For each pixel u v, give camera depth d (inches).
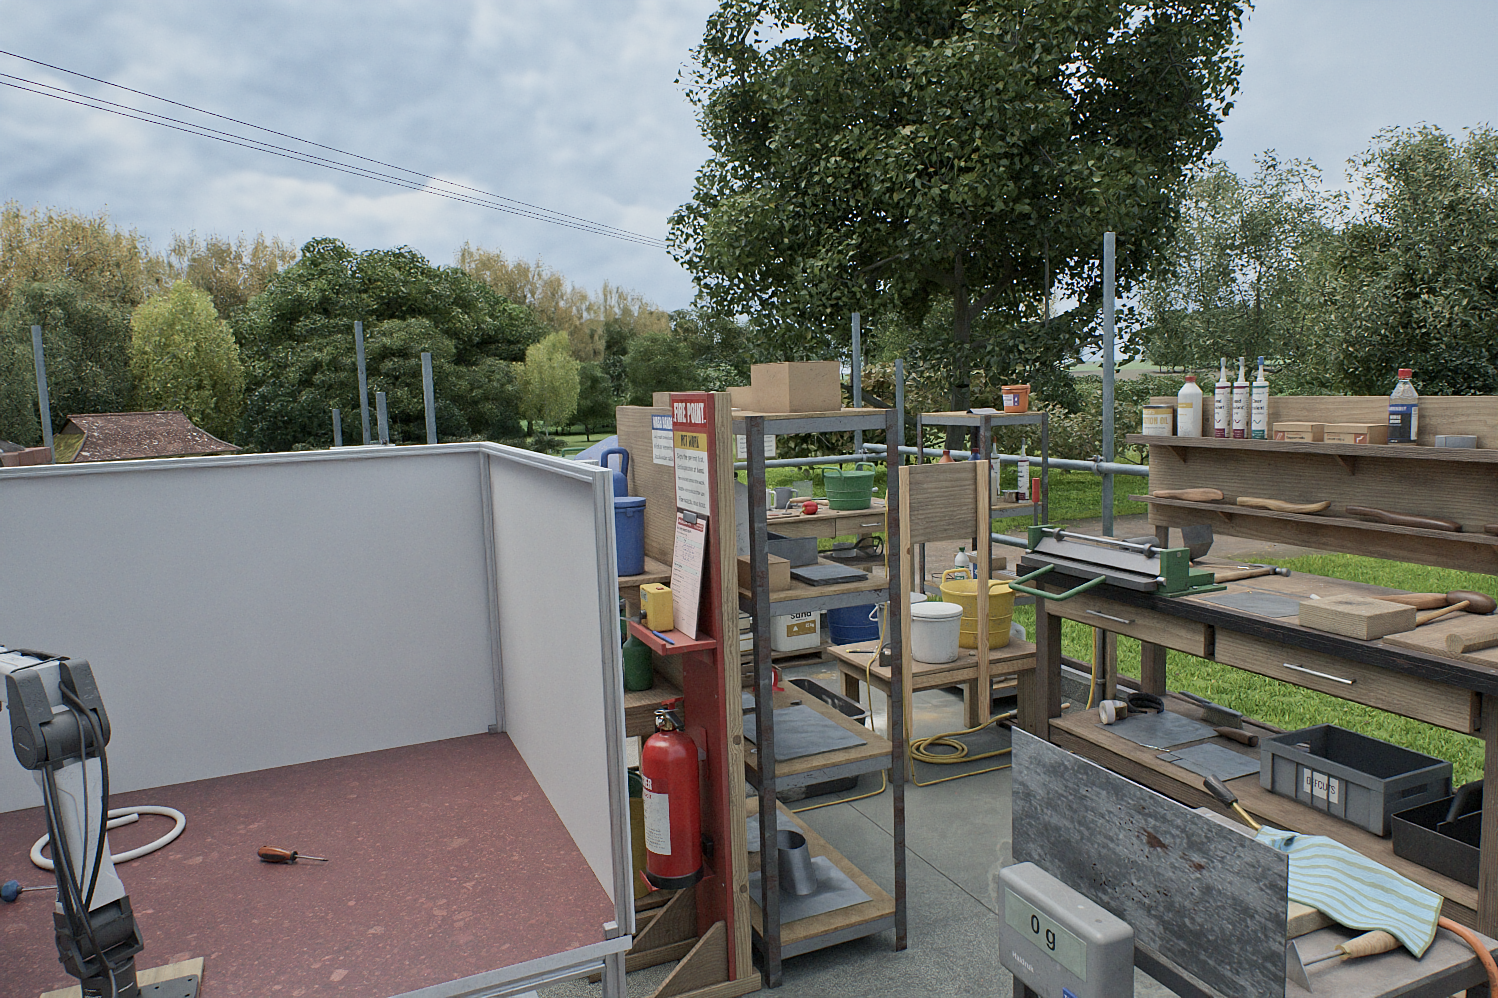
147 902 65.96
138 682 84.50
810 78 1149.88
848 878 117.19
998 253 1511.72
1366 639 104.73
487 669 96.24
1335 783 116.68
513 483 83.45
